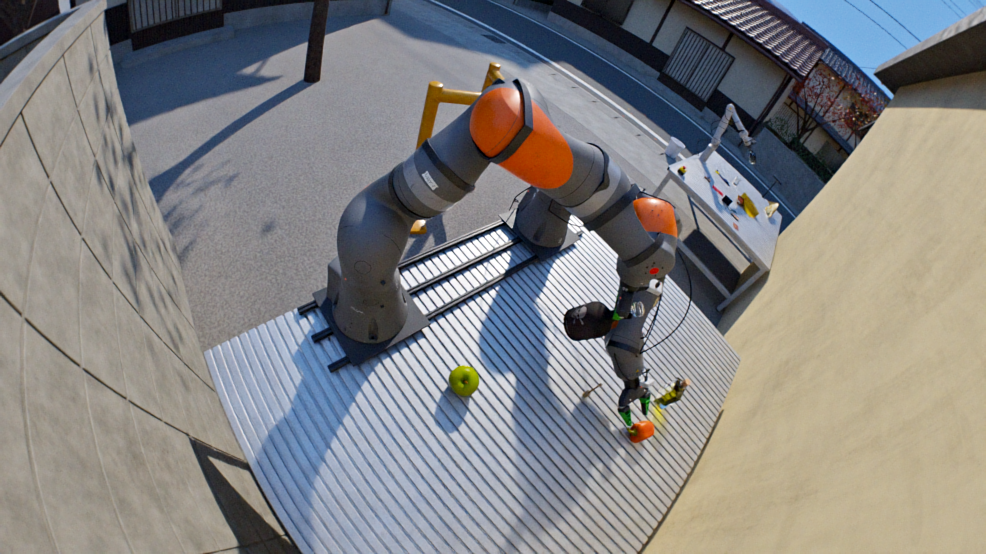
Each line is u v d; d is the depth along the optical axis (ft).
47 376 0.762
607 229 2.117
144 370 2.187
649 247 2.081
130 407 1.636
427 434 2.981
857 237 4.129
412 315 3.627
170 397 2.552
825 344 3.282
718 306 9.645
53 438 0.624
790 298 5.593
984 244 0.928
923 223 2.192
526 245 4.926
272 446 2.433
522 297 4.326
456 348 3.680
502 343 3.838
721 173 11.329
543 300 4.394
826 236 5.726
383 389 3.125
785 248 8.402
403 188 2.138
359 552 2.144
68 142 1.422
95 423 1.071
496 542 2.484
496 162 1.762
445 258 4.353
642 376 4.082
